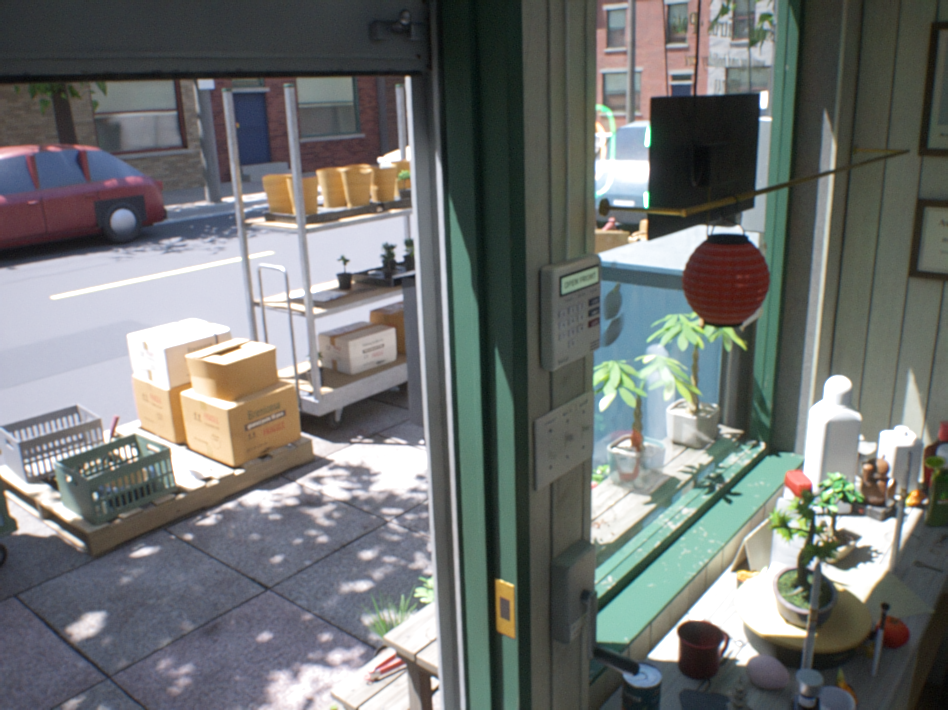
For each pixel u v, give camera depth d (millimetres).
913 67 2043
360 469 4131
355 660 2710
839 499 1875
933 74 2000
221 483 3819
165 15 800
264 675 2649
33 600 3089
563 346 1166
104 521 3416
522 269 1103
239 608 3013
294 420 4164
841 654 1515
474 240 1096
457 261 1141
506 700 1313
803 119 2127
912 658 1564
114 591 3138
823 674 1516
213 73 854
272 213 4391
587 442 1309
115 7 760
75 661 2734
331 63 970
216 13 842
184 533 3562
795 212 2203
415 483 3960
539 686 1343
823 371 2337
